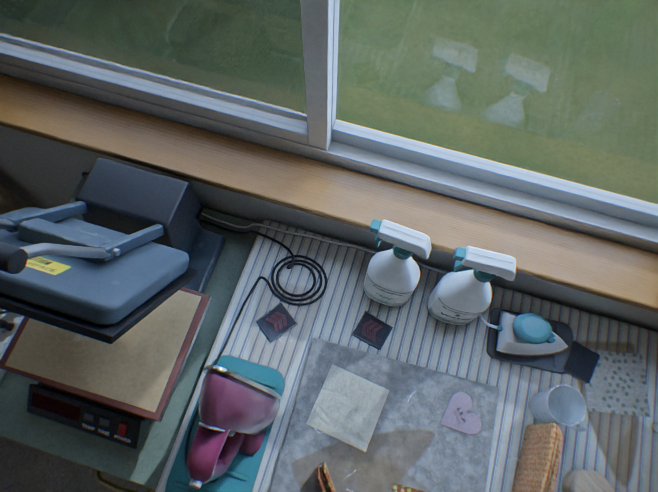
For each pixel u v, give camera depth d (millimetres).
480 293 788
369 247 1030
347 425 849
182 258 741
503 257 697
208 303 888
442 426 853
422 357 909
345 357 894
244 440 826
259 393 717
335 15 614
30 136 1033
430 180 831
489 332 923
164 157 874
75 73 868
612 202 789
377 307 942
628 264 813
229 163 871
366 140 833
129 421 849
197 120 881
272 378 887
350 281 961
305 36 621
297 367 898
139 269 673
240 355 905
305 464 827
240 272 1011
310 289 948
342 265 973
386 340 919
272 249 983
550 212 812
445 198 853
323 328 926
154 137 889
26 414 903
